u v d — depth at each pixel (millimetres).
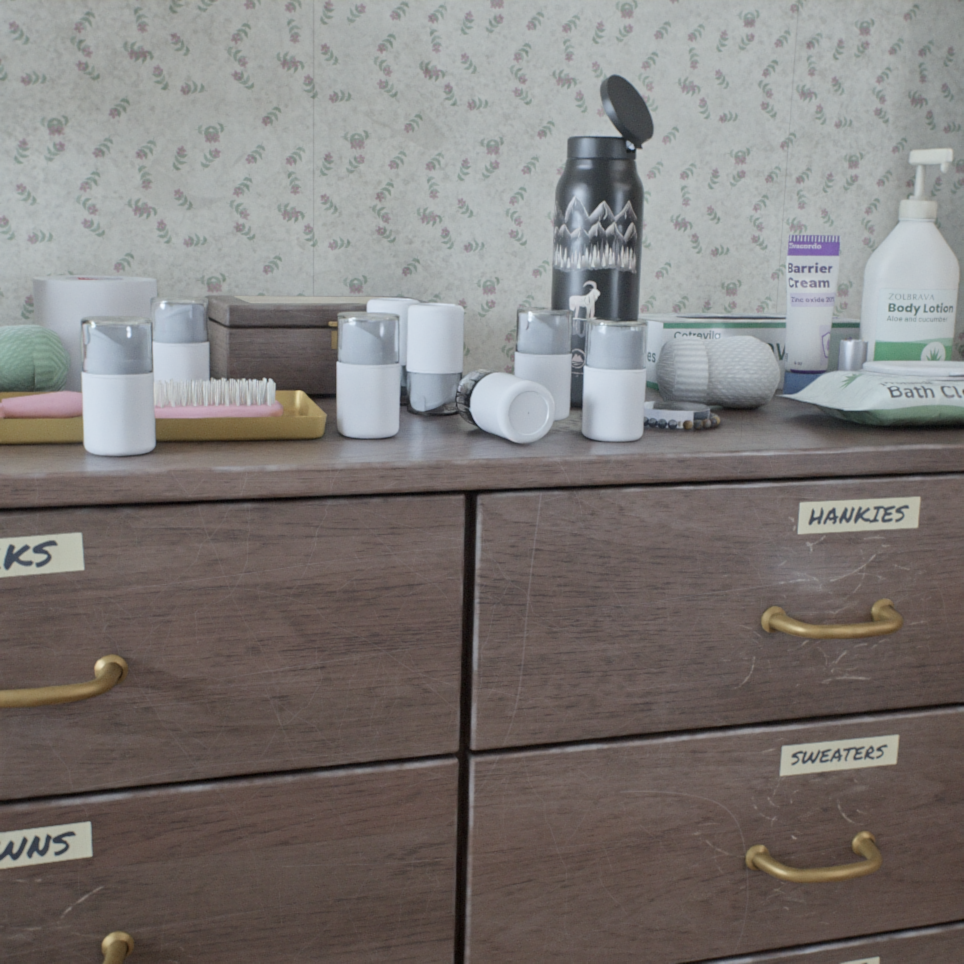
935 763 1095
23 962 891
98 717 875
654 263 1439
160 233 1276
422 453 931
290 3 1272
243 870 927
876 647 1055
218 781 914
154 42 1242
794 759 1051
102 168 1249
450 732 955
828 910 1091
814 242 1262
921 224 1270
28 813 873
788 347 1274
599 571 967
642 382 997
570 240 1149
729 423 1107
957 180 1534
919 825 1103
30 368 1074
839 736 1061
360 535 906
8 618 845
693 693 1011
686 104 1415
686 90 1412
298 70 1286
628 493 962
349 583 910
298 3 1274
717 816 1040
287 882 939
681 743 1017
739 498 991
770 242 1477
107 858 895
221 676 895
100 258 1264
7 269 1241
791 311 1260
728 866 1052
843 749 1064
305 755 924
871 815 1085
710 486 982
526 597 953
